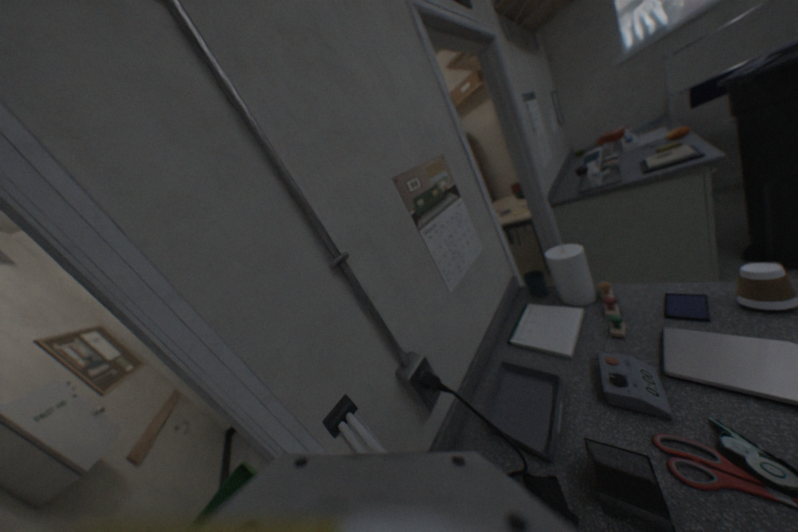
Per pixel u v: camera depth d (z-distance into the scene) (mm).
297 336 347
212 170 303
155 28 283
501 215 2232
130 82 262
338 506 67
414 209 568
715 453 326
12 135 199
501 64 1213
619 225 1297
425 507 66
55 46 229
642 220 1220
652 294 599
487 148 3002
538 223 1539
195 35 292
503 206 2532
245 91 343
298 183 379
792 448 304
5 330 1211
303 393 343
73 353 1467
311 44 432
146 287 243
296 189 353
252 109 346
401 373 446
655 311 556
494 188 3235
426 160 634
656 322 532
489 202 855
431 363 540
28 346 1256
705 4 1605
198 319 264
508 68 1233
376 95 533
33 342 1298
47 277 1779
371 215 476
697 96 1580
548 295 794
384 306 468
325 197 410
